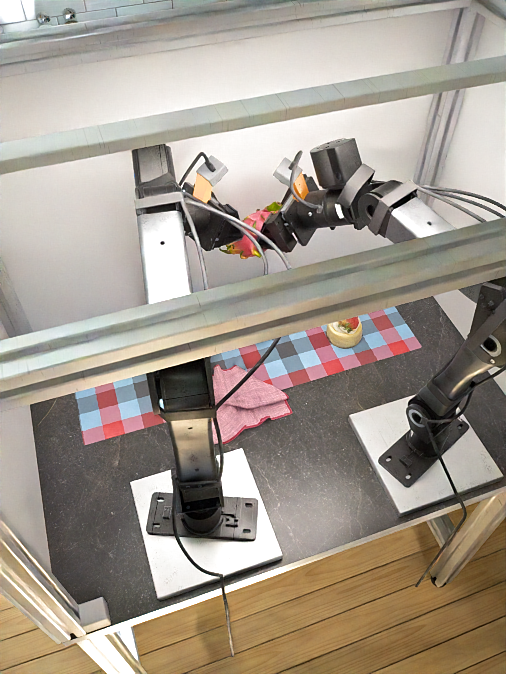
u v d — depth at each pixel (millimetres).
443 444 1075
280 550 994
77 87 891
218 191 1124
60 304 1202
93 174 1009
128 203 1077
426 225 825
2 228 1027
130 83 913
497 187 1075
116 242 1133
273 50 951
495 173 1070
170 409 728
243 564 978
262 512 1036
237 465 1094
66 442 1145
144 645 1581
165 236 762
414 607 1644
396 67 1050
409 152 1211
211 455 869
